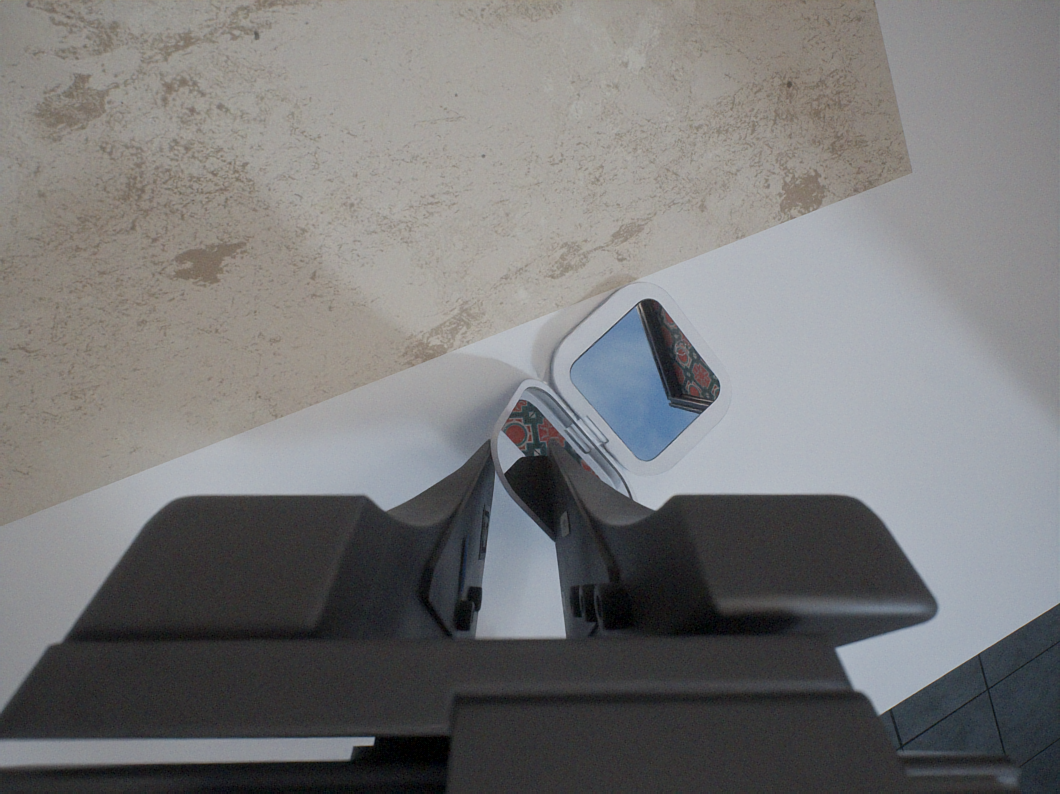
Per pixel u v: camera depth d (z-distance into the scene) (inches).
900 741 58.50
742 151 7.82
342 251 6.65
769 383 8.46
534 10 6.89
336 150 6.51
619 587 2.08
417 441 7.22
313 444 6.90
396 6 6.50
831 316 8.61
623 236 7.52
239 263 6.39
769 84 7.81
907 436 9.25
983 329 9.41
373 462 7.10
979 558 9.99
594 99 7.21
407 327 6.94
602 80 7.20
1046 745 64.38
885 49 8.21
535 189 7.15
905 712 58.16
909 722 58.47
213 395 6.47
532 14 6.89
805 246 8.35
